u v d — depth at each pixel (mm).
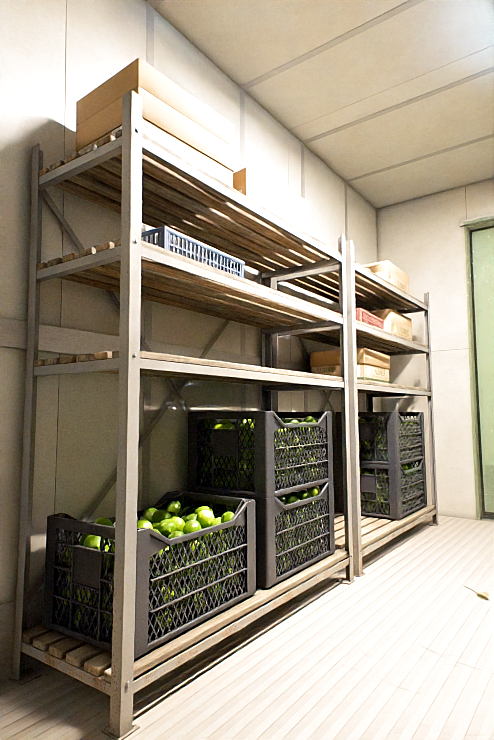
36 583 1421
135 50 1874
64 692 1278
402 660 1433
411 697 1249
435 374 3509
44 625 1368
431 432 3196
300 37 2118
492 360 3380
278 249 2094
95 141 1476
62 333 1535
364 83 2408
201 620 1378
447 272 3511
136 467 1167
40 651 1289
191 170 1395
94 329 1646
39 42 1550
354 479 2180
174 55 2050
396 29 2083
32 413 1429
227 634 1409
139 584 1202
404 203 3731
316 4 1954
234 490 1741
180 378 1893
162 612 1269
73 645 1269
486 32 2111
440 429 3464
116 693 1108
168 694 1261
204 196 1584
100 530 1266
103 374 1665
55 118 1577
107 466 1658
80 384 1590
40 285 1498
